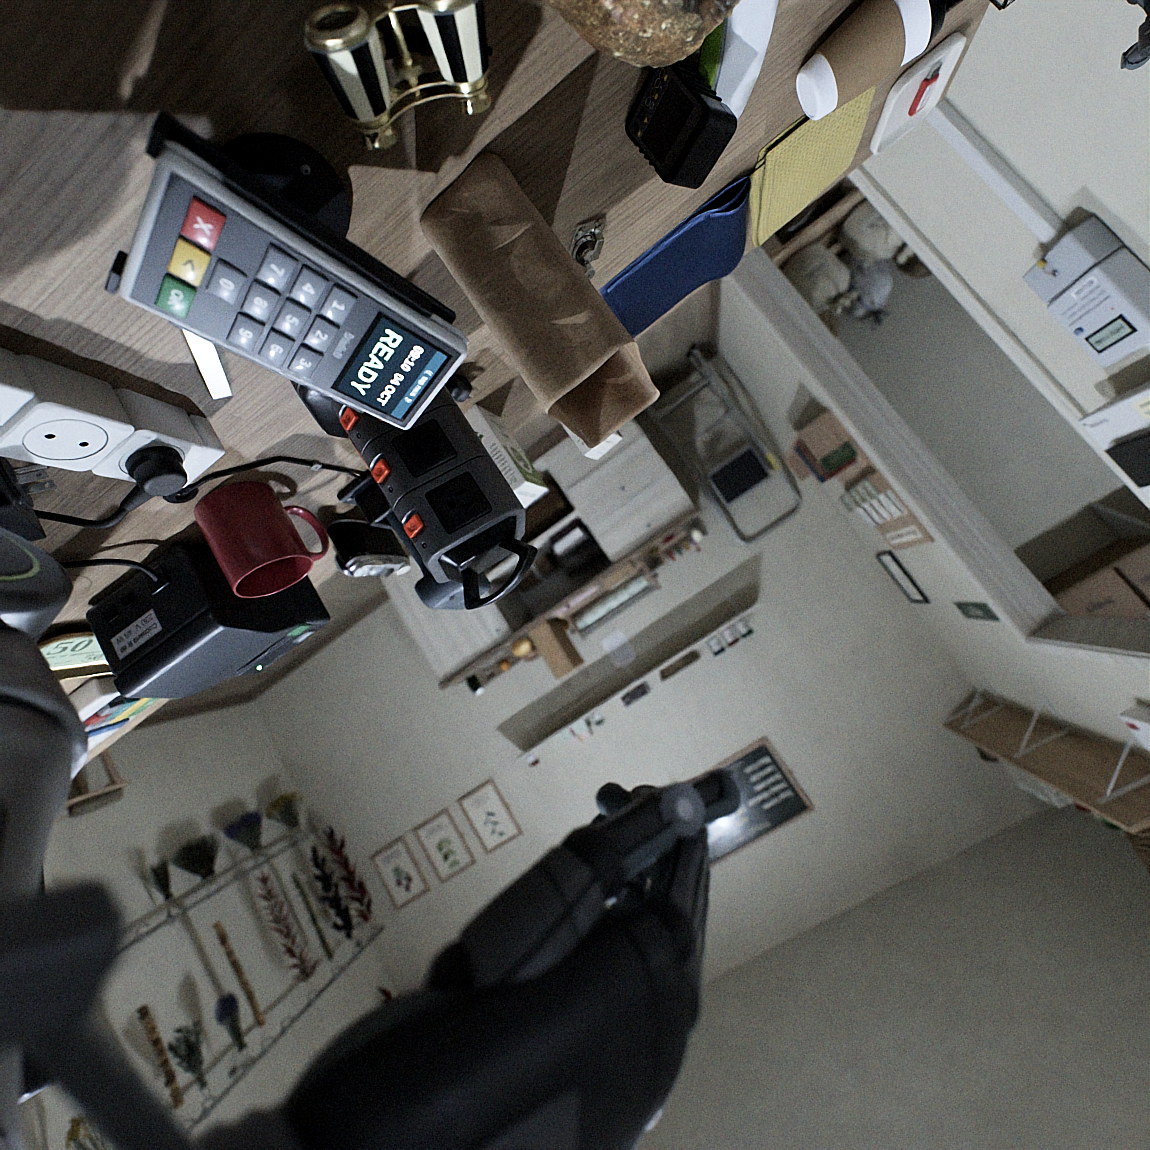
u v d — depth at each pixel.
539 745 3.352
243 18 0.273
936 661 3.057
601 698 3.496
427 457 0.450
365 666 3.912
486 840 3.625
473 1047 0.143
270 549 0.544
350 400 0.349
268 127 0.316
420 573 3.261
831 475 2.477
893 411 2.244
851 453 2.407
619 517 2.991
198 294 0.280
